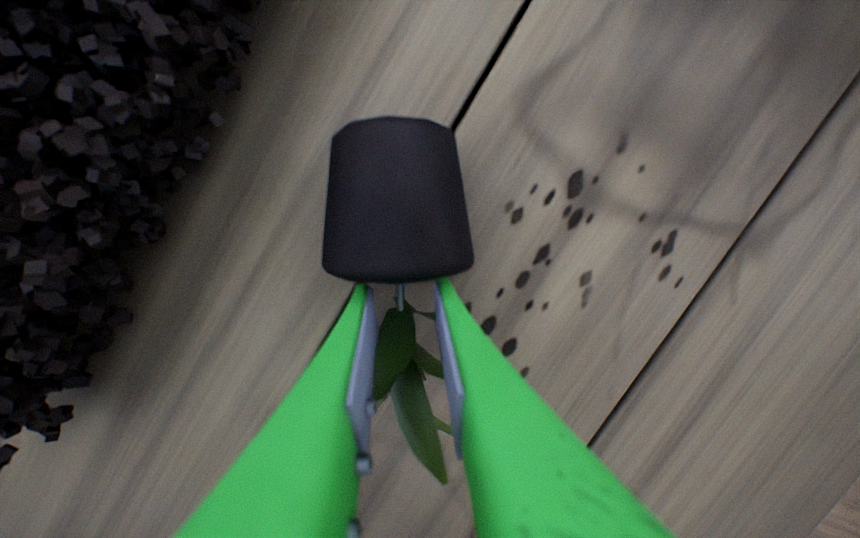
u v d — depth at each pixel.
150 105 0.077
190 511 0.132
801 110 0.117
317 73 0.109
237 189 0.114
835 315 0.130
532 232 0.120
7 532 0.131
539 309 0.125
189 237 0.116
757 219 0.124
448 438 0.132
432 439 0.088
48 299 0.081
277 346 0.123
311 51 0.108
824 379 0.134
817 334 0.131
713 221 0.122
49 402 0.123
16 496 0.128
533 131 0.115
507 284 0.123
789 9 0.112
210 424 0.127
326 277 0.120
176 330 0.121
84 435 0.126
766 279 0.126
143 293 0.118
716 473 0.139
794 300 0.128
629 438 0.135
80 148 0.068
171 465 0.129
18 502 0.129
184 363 0.123
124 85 0.086
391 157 0.072
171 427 0.127
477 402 0.052
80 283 0.085
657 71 0.113
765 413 0.135
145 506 0.131
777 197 0.122
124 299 0.118
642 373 0.132
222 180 0.113
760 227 0.123
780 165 0.120
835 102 0.117
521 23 0.110
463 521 0.138
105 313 0.103
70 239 0.087
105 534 0.132
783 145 0.119
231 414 0.127
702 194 0.120
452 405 0.065
